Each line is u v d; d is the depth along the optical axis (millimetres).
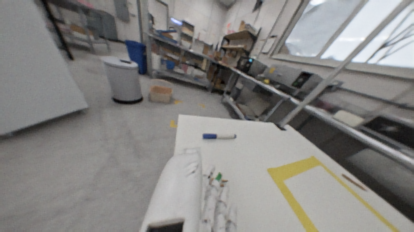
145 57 2076
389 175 435
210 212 90
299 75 992
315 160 414
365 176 783
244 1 2967
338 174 388
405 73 717
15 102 564
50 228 424
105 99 1151
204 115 1628
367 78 829
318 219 213
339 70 383
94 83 1319
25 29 521
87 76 1392
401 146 489
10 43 498
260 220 175
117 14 3439
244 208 182
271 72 1309
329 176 356
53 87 676
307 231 186
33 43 555
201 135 300
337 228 211
